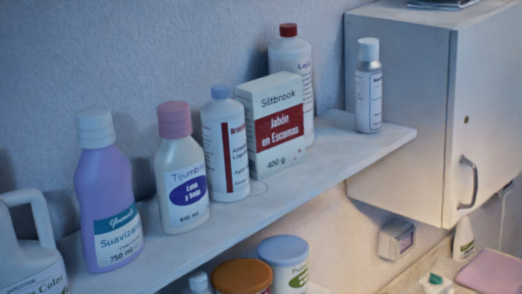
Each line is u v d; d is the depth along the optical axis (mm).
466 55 1658
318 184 1471
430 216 1823
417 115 1747
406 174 1829
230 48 1535
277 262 1581
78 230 1357
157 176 1283
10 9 1156
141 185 1444
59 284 1125
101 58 1304
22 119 1218
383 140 1650
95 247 1197
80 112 1158
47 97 1242
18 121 1213
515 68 1868
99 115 1141
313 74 1762
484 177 1887
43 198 1110
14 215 1250
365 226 2106
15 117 1207
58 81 1251
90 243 1196
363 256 2137
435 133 1730
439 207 1795
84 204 1174
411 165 1809
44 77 1229
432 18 1695
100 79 1313
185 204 1304
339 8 1776
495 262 2414
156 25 1377
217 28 1494
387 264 2255
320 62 1771
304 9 1681
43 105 1240
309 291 1688
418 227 2348
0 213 1030
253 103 1431
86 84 1294
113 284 1188
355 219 2057
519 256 3080
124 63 1344
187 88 1473
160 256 1258
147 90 1398
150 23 1366
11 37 1169
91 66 1293
